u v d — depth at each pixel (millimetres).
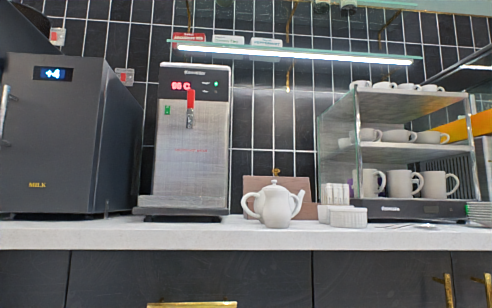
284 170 1334
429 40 1530
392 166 1253
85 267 577
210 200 760
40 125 740
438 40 1535
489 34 1573
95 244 563
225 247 586
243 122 1354
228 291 596
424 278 640
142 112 1203
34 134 734
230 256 608
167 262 593
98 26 1364
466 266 654
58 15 1354
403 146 904
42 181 717
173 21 1405
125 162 1001
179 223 736
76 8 1368
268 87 1396
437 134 1002
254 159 1329
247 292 599
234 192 1295
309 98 1407
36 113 744
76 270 575
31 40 894
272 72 1411
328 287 616
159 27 1393
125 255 588
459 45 1543
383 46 1496
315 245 604
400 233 626
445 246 631
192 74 1006
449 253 655
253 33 1436
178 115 979
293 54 1214
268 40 1277
